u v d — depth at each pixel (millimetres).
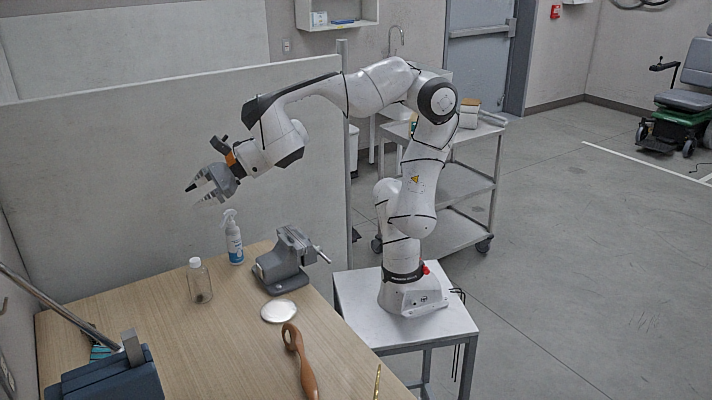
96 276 1563
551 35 5435
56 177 1387
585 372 2262
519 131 5245
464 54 5178
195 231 1700
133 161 1492
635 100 5680
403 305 1453
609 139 5005
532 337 2478
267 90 1648
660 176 4187
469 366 1464
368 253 3189
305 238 1441
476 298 2765
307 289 1425
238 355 1194
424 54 4543
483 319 2607
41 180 1368
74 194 1432
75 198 1438
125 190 1512
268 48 3690
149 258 1642
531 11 5158
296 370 1149
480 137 2680
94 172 1441
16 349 1012
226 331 1270
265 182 1781
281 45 3742
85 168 1422
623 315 2609
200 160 1612
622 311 2638
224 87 1563
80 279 1537
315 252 1474
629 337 2459
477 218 3578
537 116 5703
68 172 1400
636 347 2395
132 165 1495
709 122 4781
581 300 2730
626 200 3797
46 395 767
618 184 4055
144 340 1241
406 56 4437
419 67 4371
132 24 3120
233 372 1145
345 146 1914
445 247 2940
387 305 1482
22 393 945
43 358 1183
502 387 2197
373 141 4401
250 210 1790
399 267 1414
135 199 1540
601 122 5493
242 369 1153
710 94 4976
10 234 1357
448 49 5029
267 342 1233
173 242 1669
